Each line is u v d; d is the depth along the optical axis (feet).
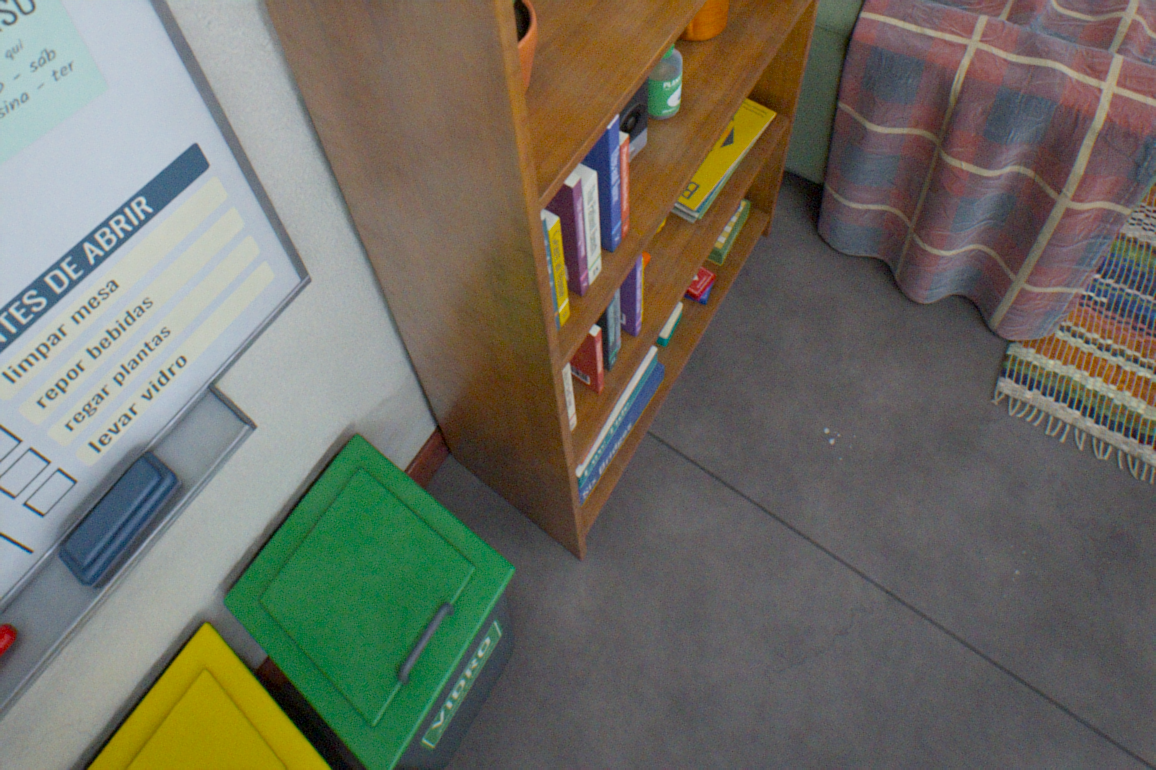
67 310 2.385
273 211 2.954
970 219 4.811
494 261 2.666
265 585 3.607
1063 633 4.150
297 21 2.472
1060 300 4.859
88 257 2.378
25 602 2.590
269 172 2.973
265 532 3.841
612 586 4.592
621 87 2.624
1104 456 4.681
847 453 4.903
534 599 4.602
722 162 4.813
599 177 3.085
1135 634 4.105
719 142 4.922
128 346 2.632
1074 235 4.455
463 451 4.876
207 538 3.475
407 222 2.968
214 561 3.581
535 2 2.990
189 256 2.709
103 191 2.341
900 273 5.463
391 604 3.465
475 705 4.114
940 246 5.008
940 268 5.148
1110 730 3.867
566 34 2.842
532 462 3.989
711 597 4.485
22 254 2.200
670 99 3.773
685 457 5.023
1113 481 4.594
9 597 2.582
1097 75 4.212
